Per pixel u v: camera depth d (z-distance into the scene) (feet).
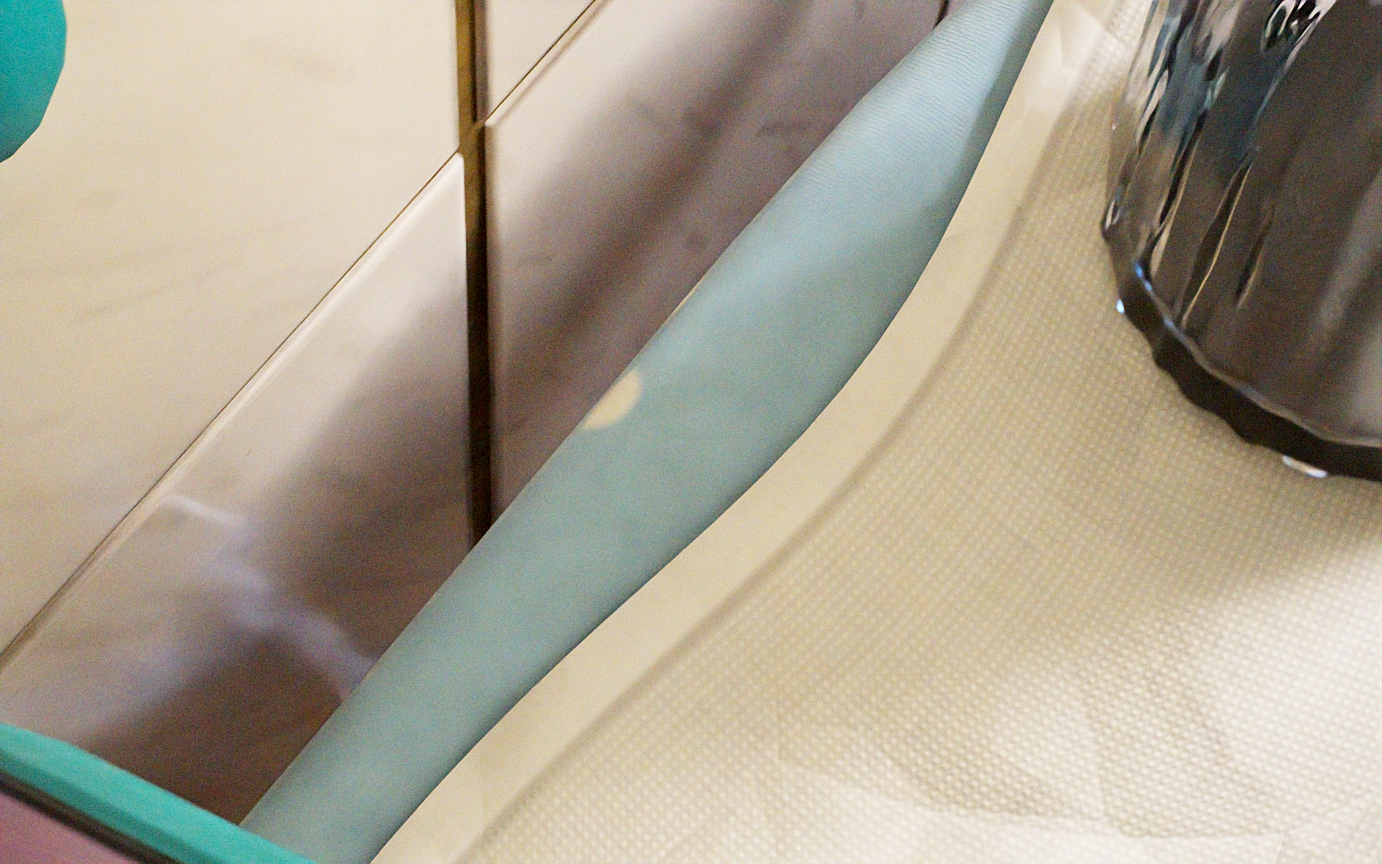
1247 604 1.279
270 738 1.705
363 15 1.175
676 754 1.234
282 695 1.671
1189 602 1.277
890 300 1.334
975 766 1.241
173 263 1.161
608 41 1.456
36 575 1.235
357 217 1.308
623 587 1.272
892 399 1.305
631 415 1.307
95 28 0.984
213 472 1.346
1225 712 1.259
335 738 1.244
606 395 1.330
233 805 1.725
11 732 0.169
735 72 1.693
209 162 1.132
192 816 0.167
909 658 1.257
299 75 1.156
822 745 1.240
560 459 1.302
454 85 1.314
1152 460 1.301
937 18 2.078
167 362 1.218
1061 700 1.255
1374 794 1.250
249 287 1.246
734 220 1.909
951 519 1.284
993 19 1.398
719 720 1.241
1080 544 1.283
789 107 1.853
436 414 1.590
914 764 1.239
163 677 1.467
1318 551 1.291
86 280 1.100
